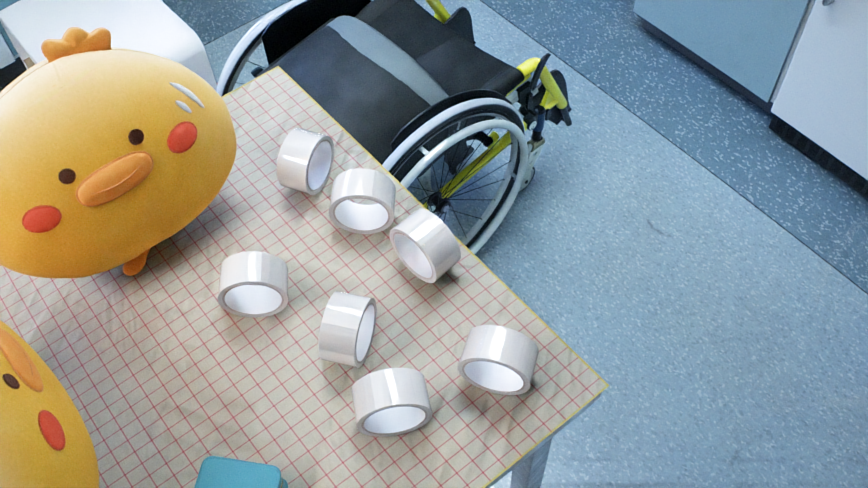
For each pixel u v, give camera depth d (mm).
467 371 1046
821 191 2356
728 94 2591
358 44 1898
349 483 1002
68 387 1090
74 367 1107
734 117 2533
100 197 1018
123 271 1185
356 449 1027
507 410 1049
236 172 1295
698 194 2366
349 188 1148
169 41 2252
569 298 2185
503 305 1138
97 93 984
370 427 1016
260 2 2939
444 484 997
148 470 1020
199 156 1102
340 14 2117
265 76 1417
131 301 1165
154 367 1103
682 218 2319
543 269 2240
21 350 889
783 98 2353
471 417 1046
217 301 1160
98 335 1135
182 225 1159
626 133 2510
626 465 1918
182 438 1043
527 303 2181
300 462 1020
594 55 2713
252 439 1040
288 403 1066
